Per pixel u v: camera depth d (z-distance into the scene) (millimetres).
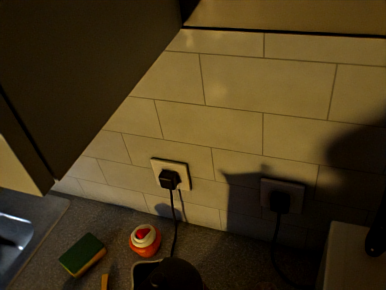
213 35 510
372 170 583
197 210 850
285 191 677
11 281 838
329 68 485
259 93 553
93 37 332
